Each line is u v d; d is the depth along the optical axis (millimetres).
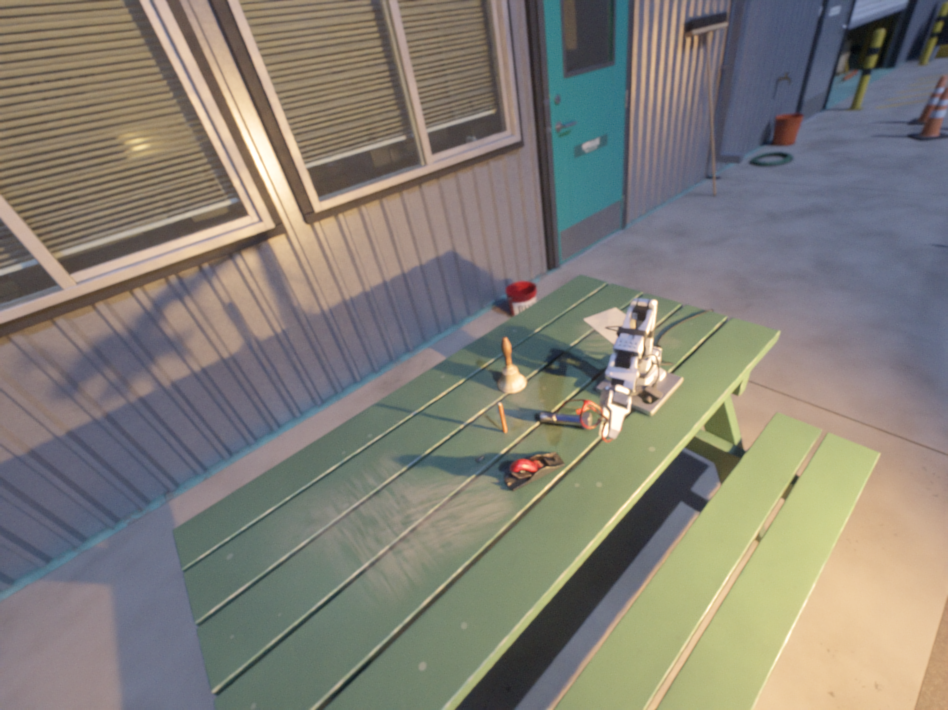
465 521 857
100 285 1562
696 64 3676
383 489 956
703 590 947
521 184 2827
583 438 983
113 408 1783
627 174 3533
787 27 4496
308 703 648
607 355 1216
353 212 2154
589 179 3209
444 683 641
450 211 2517
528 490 892
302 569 829
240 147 1708
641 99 3341
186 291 1787
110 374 1715
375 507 919
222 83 1612
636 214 3900
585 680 849
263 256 1950
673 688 818
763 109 4882
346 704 639
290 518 932
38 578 1765
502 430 1044
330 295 2236
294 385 2290
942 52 7886
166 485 2020
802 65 5118
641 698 813
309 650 708
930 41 7443
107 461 1840
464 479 942
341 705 639
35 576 1775
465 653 668
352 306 2321
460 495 909
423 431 1085
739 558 989
